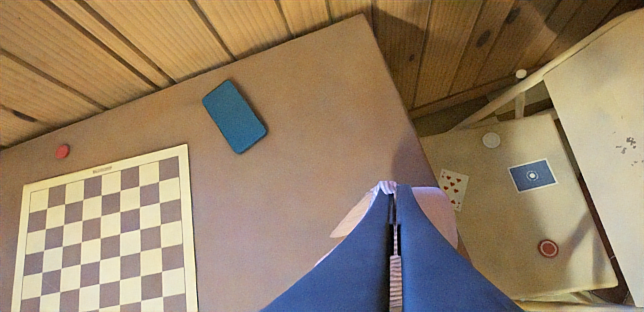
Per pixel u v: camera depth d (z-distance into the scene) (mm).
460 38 910
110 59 643
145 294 590
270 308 69
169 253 603
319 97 635
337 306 67
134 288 598
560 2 884
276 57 679
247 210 600
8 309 639
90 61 634
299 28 707
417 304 66
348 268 78
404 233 91
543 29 987
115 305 596
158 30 611
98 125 721
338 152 597
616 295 1037
